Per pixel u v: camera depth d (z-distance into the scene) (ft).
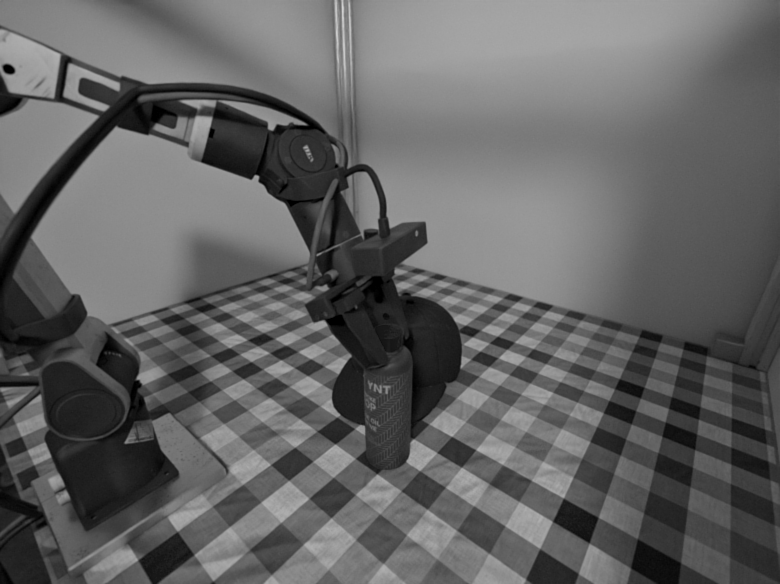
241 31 2.826
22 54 0.885
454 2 2.815
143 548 1.247
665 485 1.491
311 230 1.258
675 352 2.389
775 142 2.003
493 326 2.677
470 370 2.187
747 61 1.980
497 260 3.212
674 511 1.389
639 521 1.352
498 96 2.815
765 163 2.048
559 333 2.596
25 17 1.992
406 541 1.278
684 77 2.150
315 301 1.157
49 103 2.141
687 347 2.446
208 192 2.936
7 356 2.266
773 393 1.966
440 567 1.203
